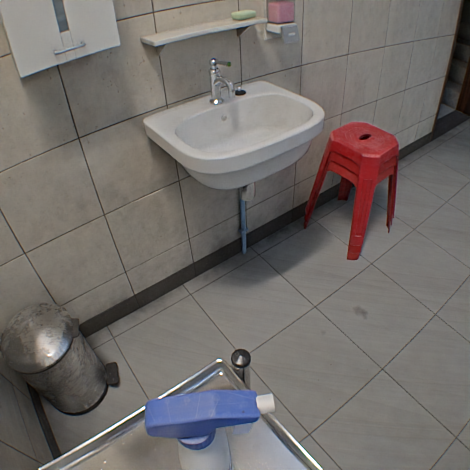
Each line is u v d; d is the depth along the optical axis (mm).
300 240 1872
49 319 1085
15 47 683
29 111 884
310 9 1242
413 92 2022
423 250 1768
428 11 1673
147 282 1546
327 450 1119
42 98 888
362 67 1609
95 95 978
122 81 1004
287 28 1127
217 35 1096
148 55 1004
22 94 847
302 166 1751
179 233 1502
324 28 1336
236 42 1152
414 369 1307
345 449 1114
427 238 1831
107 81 976
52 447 1085
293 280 1685
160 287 1615
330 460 1092
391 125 2065
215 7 1032
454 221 1913
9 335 1044
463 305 1500
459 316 1460
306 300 1598
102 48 810
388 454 1080
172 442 428
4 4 615
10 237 1045
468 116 2925
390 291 1599
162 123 1065
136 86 1040
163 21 967
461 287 1575
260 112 1228
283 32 1125
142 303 1601
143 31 951
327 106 1616
